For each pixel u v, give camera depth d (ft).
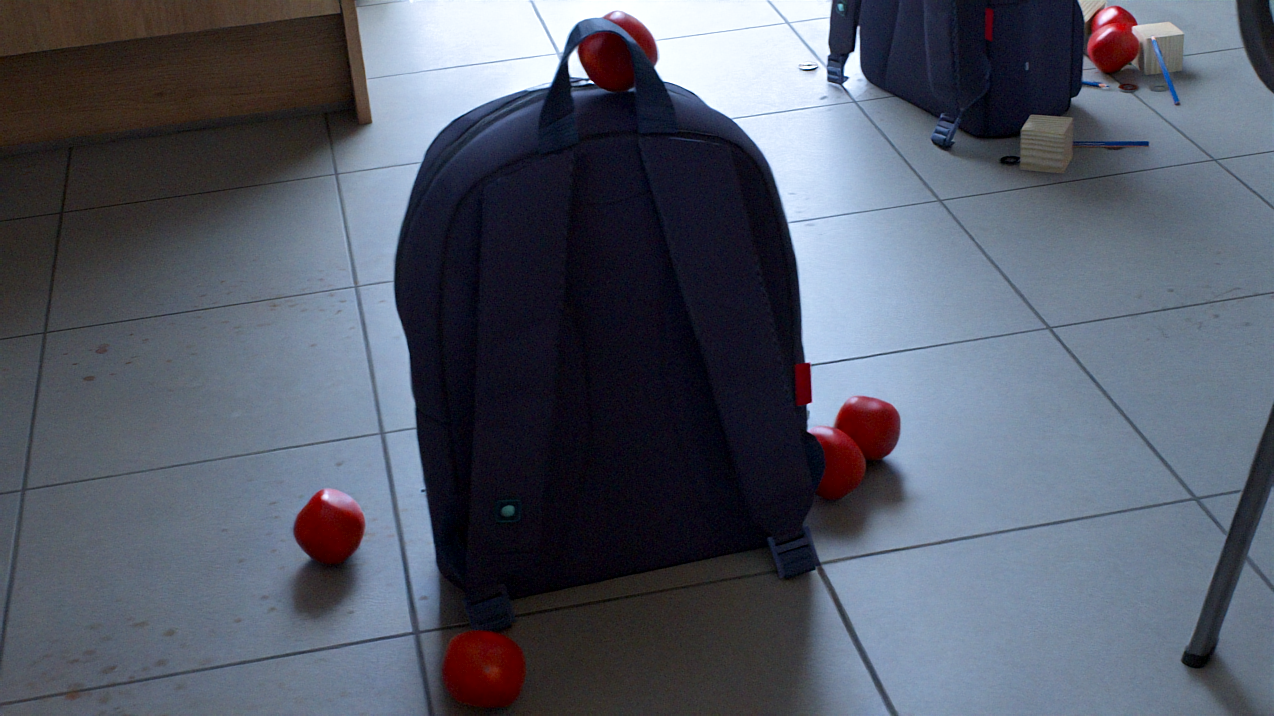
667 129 4.826
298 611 5.363
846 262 7.011
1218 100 8.088
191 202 7.907
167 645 5.267
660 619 5.214
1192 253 6.881
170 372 6.638
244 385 6.520
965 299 6.697
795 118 8.240
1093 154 7.695
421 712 4.941
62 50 8.348
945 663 4.965
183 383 6.562
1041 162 7.564
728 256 4.931
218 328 6.902
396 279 5.133
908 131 8.031
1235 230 7.017
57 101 8.442
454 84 8.886
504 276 4.806
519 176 4.743
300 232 7.574
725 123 4.949
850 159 7.820
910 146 7.893
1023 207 7.312
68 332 6.957
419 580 5.452
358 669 5.115
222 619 5.355
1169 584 5.192
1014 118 7.821
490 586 5.147
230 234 7.604
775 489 5.219
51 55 8.349
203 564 5.598
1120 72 8.440
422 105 8.681
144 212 7.851
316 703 5.003
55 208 7.951
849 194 7.525
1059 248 6.990
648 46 4.821
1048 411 6.011
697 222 4.887
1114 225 7.123
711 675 4.989
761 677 4.968
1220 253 6.866
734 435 5.117
